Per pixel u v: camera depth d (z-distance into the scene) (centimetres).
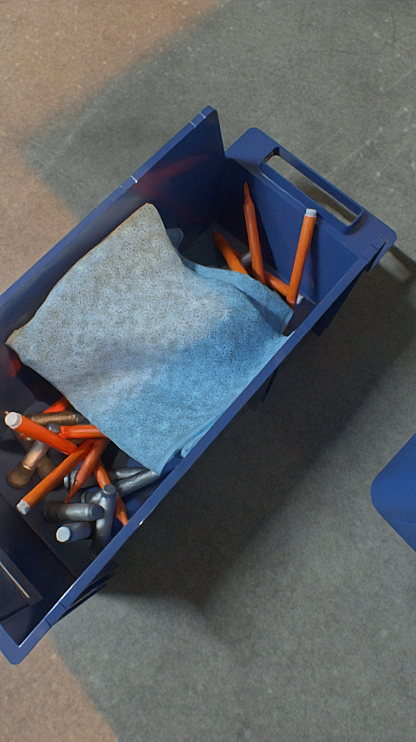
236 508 46.7
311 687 42.3
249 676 42.5
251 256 50.8
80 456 44.0
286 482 47.4
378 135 59.8
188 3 66.5
